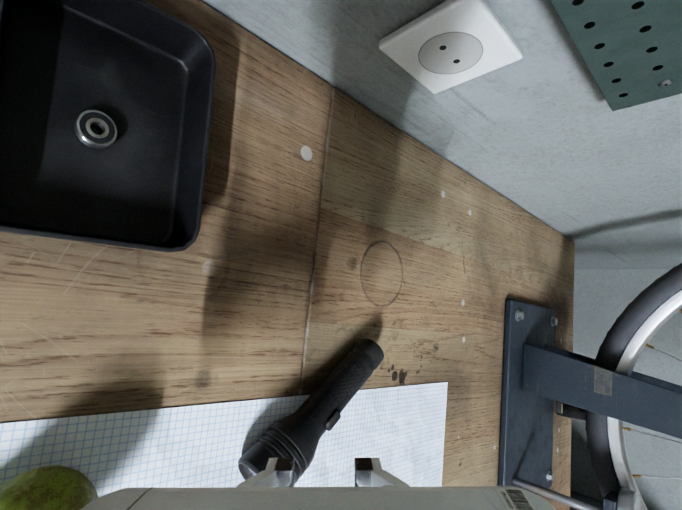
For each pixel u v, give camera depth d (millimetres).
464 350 548
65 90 229
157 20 242
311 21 306
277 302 332
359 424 396
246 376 309
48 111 223
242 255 310
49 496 184
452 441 519
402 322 451
